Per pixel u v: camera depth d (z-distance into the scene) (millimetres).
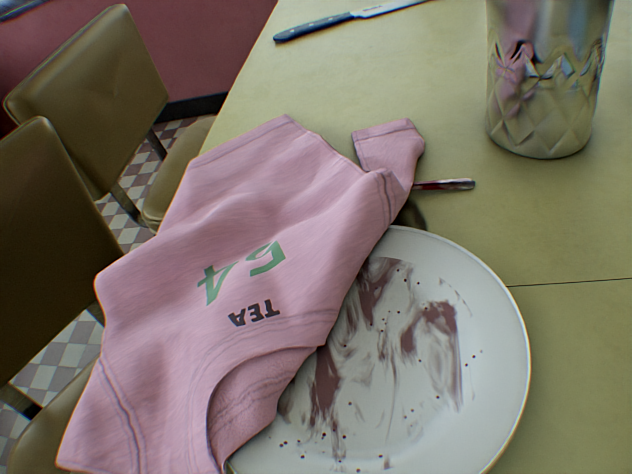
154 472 229
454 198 330
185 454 224
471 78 441
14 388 628
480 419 201
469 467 186
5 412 1389
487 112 358
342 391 237
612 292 248
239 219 335
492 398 207
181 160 980
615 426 197
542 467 194
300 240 289
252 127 461
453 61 473
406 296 270
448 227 312
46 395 1409
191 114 2515
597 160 325
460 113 402
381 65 498
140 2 2018
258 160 410
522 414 196
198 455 216
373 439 216
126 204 958
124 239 1897
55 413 595
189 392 242
